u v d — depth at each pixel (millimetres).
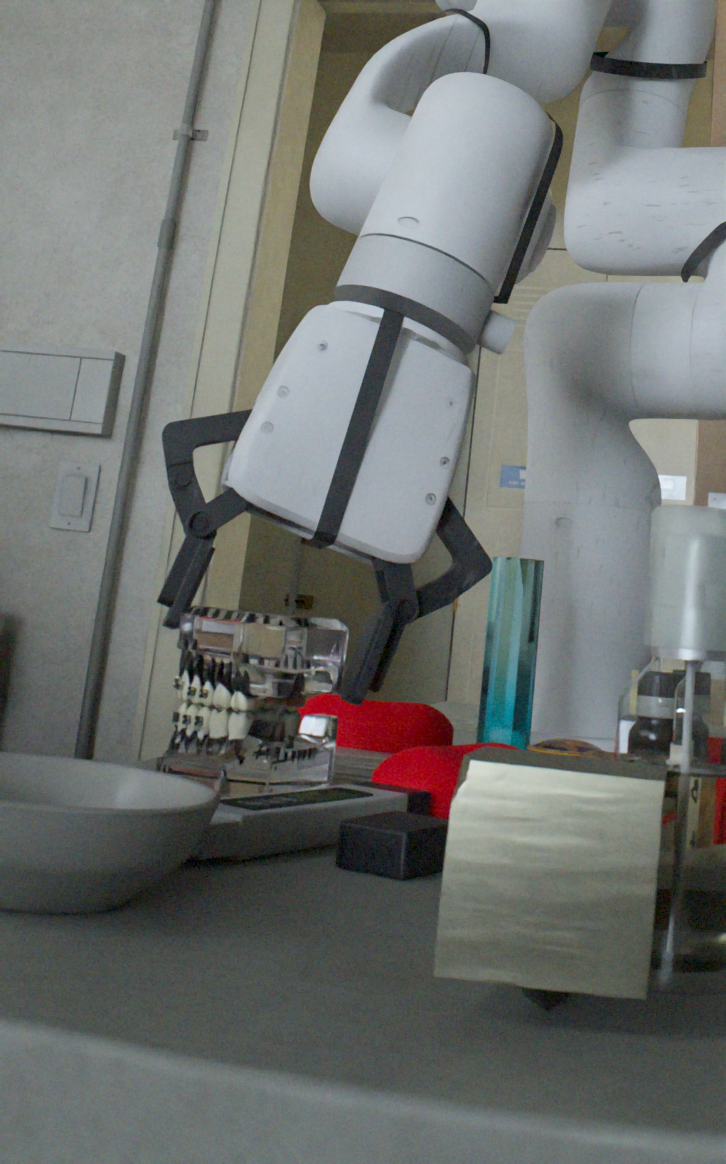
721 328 906
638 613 879
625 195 984
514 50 863
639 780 278
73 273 2542
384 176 752
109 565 2288
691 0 1051
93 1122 220
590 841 274
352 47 4543
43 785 372
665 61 1050
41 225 2590
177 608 580
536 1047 250
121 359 2446
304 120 2729
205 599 2277
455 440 642
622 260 994
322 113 4526
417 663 3825
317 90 4561
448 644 3833
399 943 323
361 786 499
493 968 265
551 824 275
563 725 840
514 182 690
